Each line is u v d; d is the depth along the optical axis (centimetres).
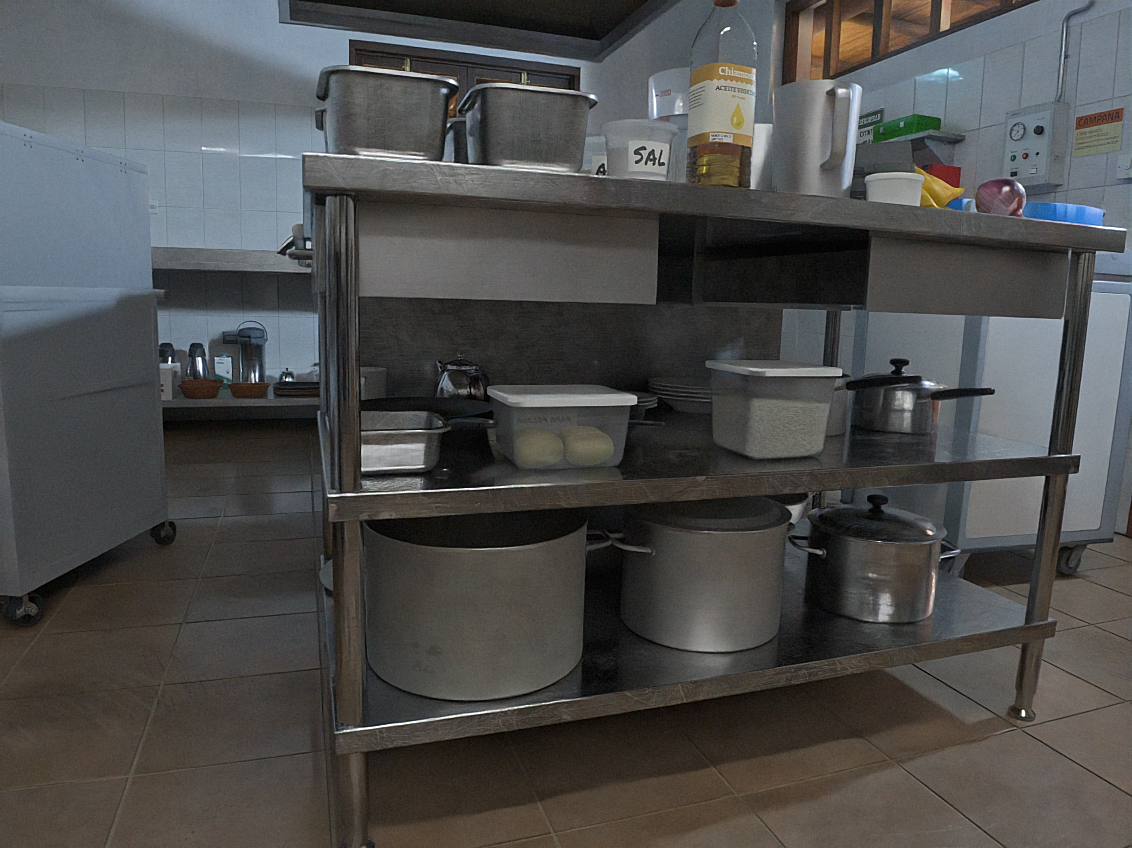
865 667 122.7
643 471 108.7
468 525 134.1
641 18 297.2
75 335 178.8
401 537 127.4
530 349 172.8
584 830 108.0
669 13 501.4
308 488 297.3
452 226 96.9
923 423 148.5
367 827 101.6
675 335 183.9
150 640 162.4
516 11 325.5
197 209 429.6
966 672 158.5
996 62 306.4
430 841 104.7
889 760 127.0
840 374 118.4
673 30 504.1
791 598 145.1
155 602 182.7
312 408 467.7
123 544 223.9
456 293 98.4
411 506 94.3
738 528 118.9
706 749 129.2
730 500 127.6
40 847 98.8
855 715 140.9
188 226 429.5
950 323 204.3
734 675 114.4
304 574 205.5
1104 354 204.1
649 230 105.6
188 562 211.0
